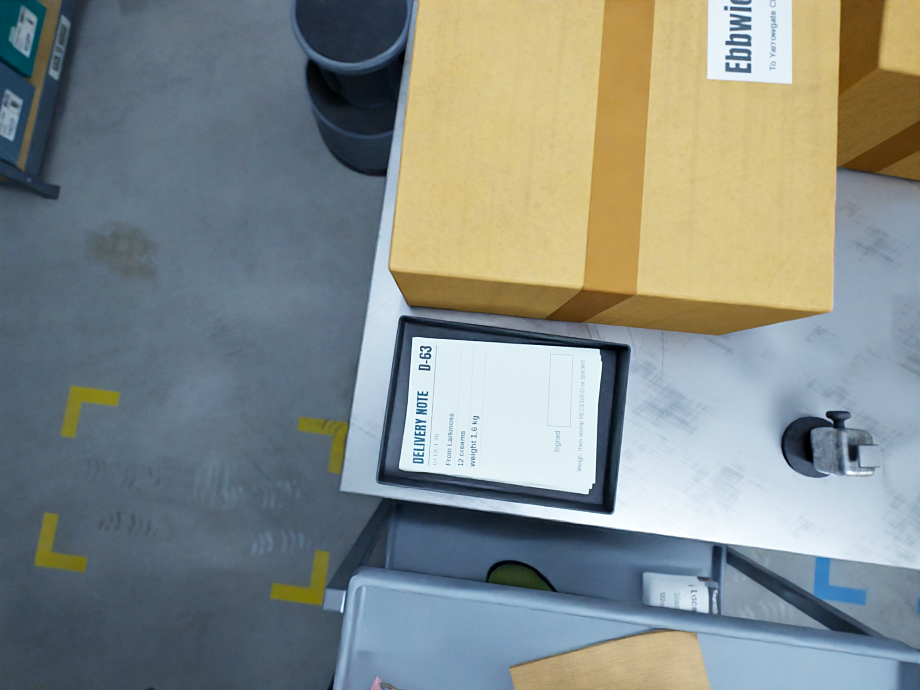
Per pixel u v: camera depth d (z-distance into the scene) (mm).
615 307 396
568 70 357
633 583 833
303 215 1409
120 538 1324
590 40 359
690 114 354
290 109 1440
